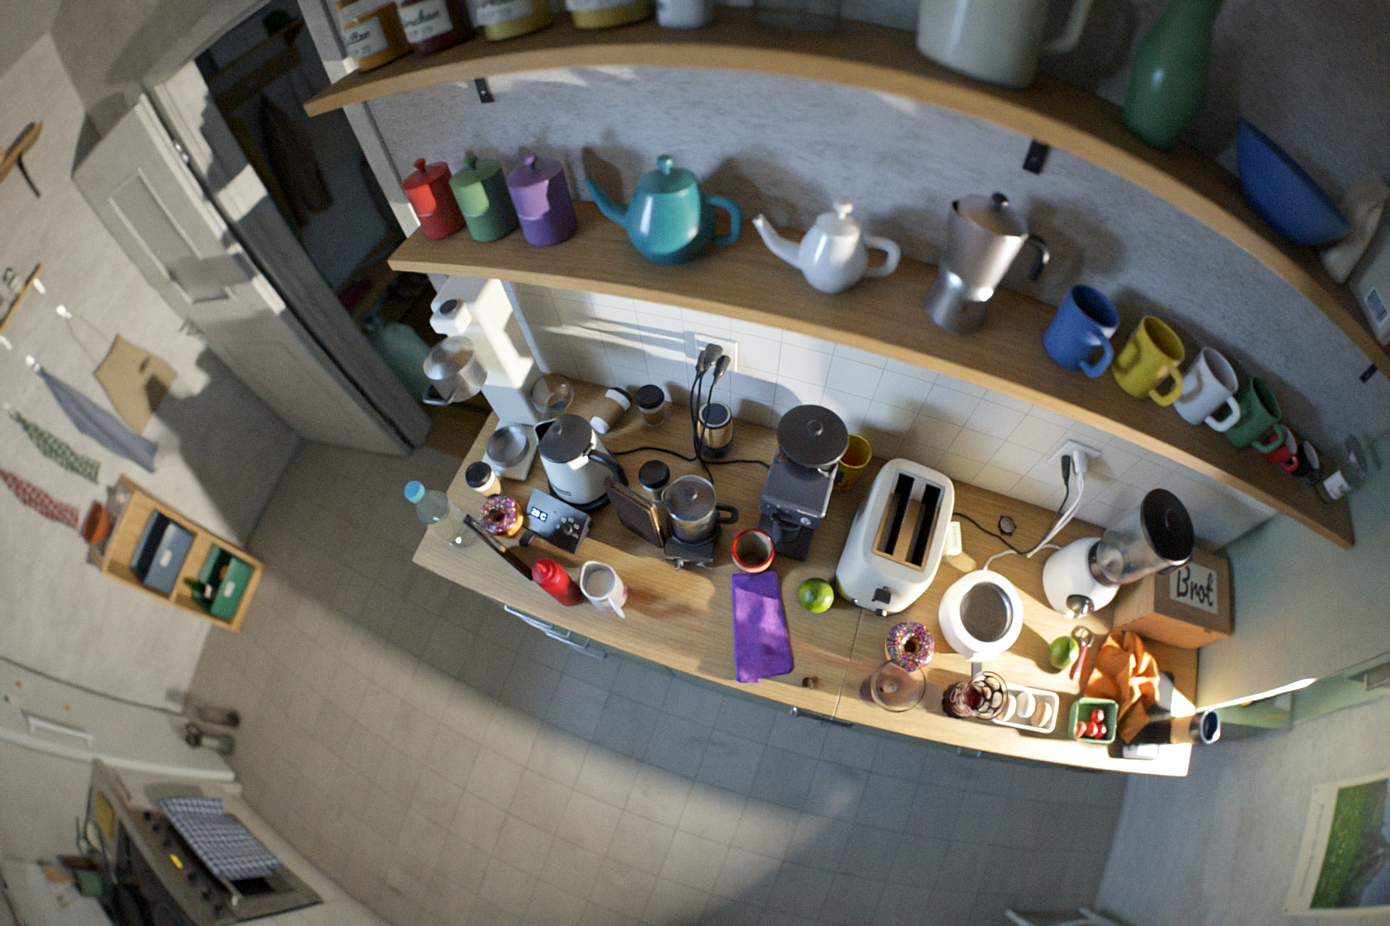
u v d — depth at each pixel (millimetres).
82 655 1103
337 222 2197
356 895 1388
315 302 1502
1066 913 1196
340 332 1668
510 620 1943
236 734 1687
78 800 642
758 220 601
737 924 1377
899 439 1077
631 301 985
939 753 1607
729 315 665
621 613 957
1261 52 152
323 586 2037
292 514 2225
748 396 1139
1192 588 797
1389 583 276
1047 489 1014
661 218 612
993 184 527
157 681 1569
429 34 417
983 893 1320
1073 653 850
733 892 1439
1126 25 255
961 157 515
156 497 1518
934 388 901
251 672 1838
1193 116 233
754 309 643
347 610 1980
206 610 1751
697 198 612
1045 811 1433
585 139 679
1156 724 787
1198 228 401
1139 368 519
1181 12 161
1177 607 785
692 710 1759
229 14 415
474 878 1468
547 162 650
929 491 939
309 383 1805
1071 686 882
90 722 916
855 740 1665
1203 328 511
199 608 1746
